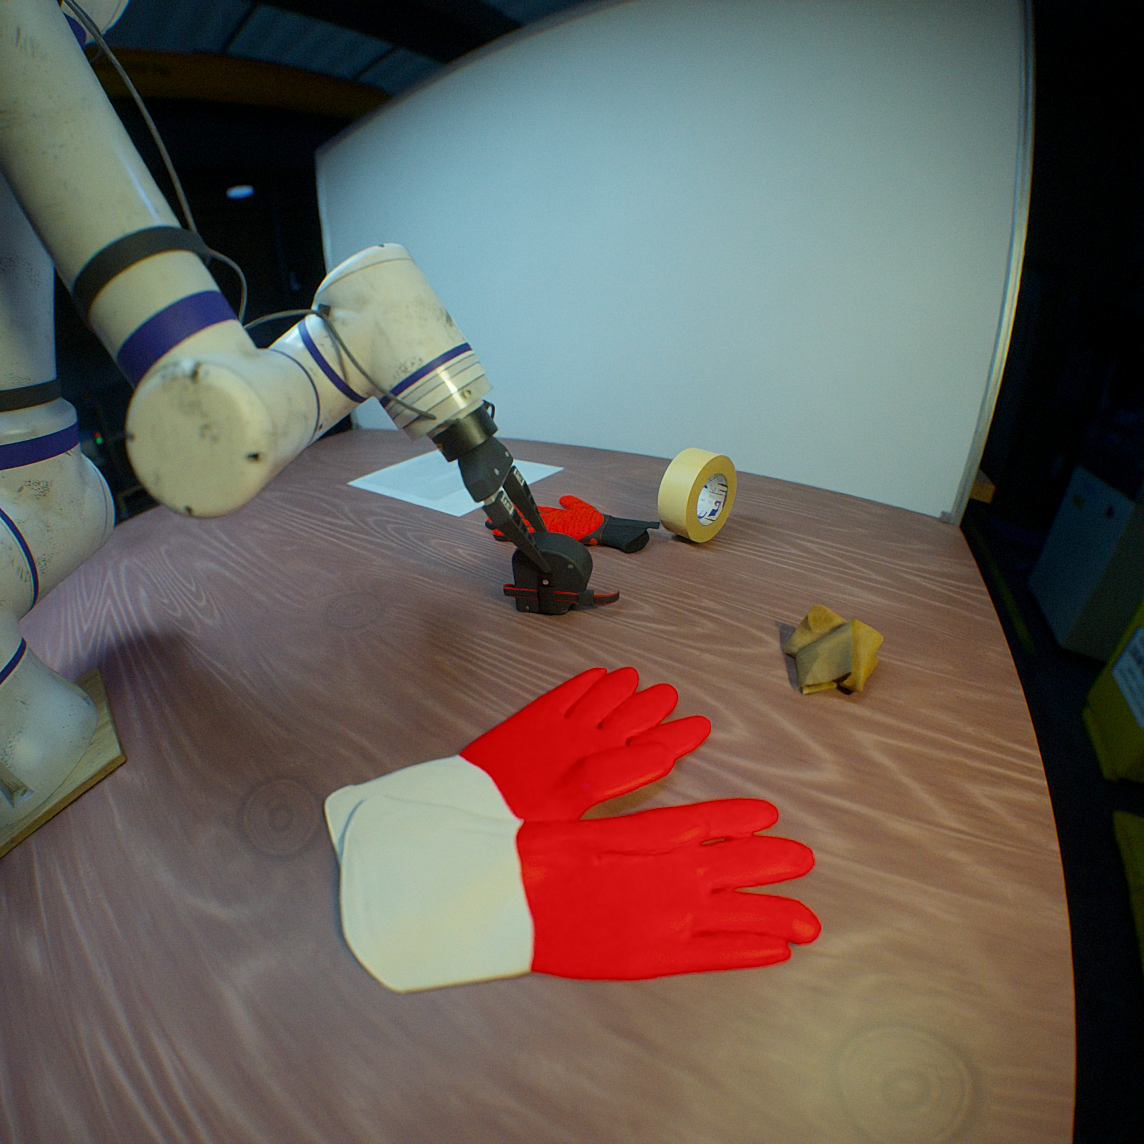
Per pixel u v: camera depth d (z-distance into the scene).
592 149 0.686
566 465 0.964
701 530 0.620
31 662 0.261
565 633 0.473
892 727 0.337
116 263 0.142
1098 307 1.365
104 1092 0.090
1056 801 0.861
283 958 0.194
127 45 0.936
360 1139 0.115
